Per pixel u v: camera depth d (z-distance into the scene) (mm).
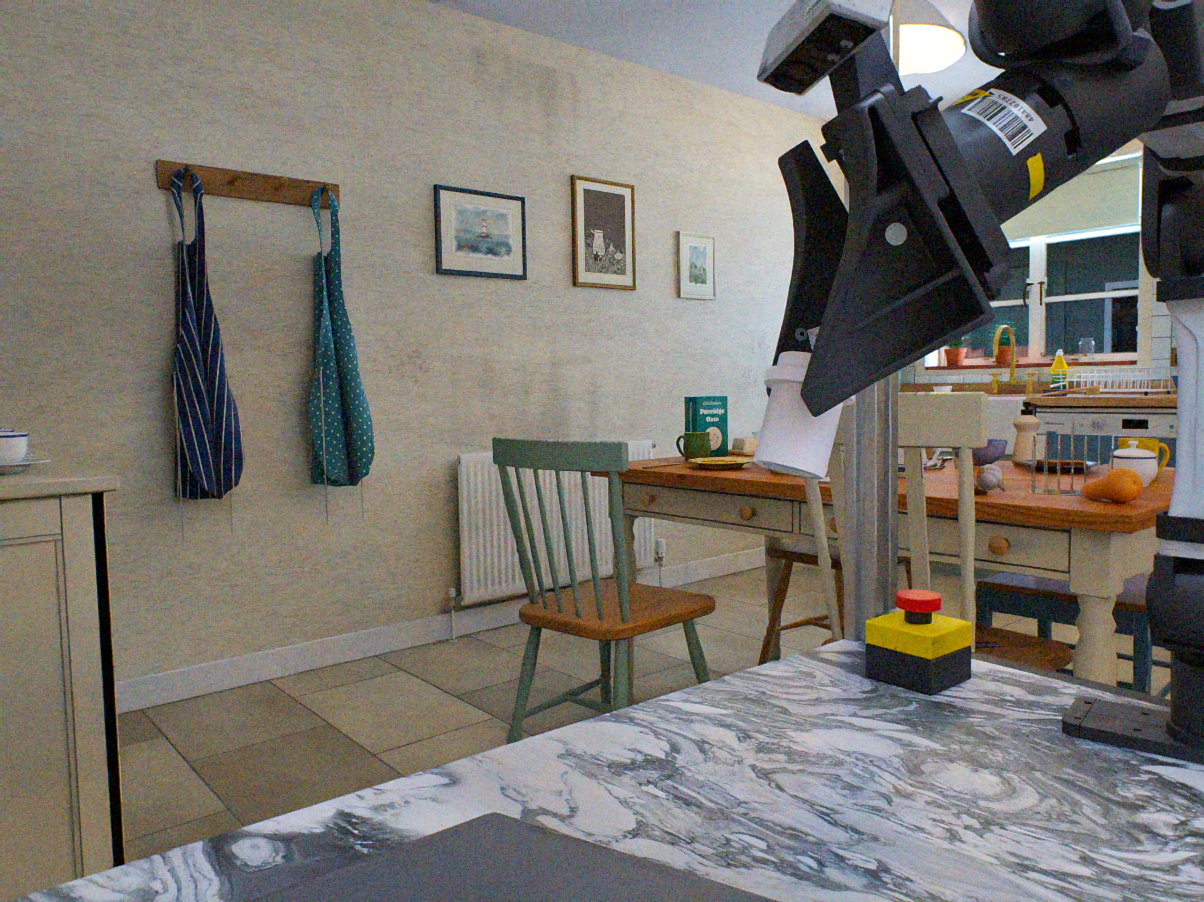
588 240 3871
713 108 4374
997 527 1749
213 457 2766
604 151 3931
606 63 3918
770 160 4671
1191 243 593
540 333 3742
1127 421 3704
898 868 496
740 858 509
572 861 457
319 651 3146
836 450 1730
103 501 1369
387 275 3277
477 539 3498
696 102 4295
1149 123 381
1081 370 3992
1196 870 488
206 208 2858
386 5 3233
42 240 2569
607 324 3982
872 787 595
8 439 1395
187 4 2797
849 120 340
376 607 3301
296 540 3093
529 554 3665
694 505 2392
